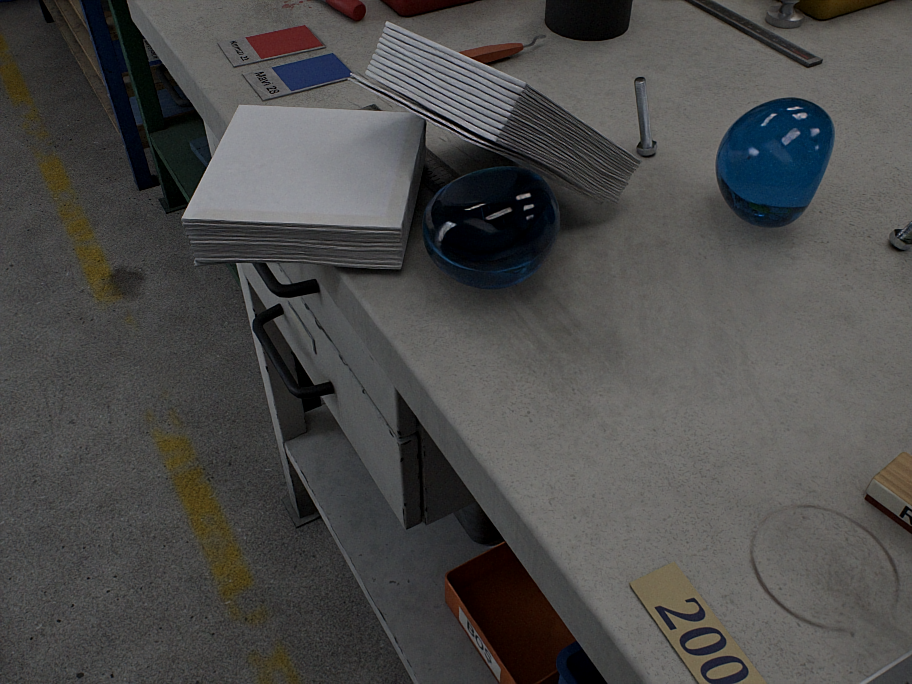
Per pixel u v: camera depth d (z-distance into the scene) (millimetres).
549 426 433
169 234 1929
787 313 494
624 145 621
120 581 1314
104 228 1943
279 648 1239
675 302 500
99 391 1591
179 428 1529
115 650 1236
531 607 1066
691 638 352
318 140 551
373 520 1159
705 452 422
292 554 1349
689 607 362
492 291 506
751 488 407
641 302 500
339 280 524
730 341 477
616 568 376
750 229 550
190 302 1767
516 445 424
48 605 1285
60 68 2481
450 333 481
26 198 2024
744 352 471
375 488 1196
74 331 1704
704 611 360
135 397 1581
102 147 2183
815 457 420
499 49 702
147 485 1441
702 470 414
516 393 449
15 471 1460
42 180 2077
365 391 718
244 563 1337
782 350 472
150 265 1851
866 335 481
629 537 387
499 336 479
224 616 1274
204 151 1765
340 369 760
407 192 512
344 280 516
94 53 2010
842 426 434
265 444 1505
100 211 1989
